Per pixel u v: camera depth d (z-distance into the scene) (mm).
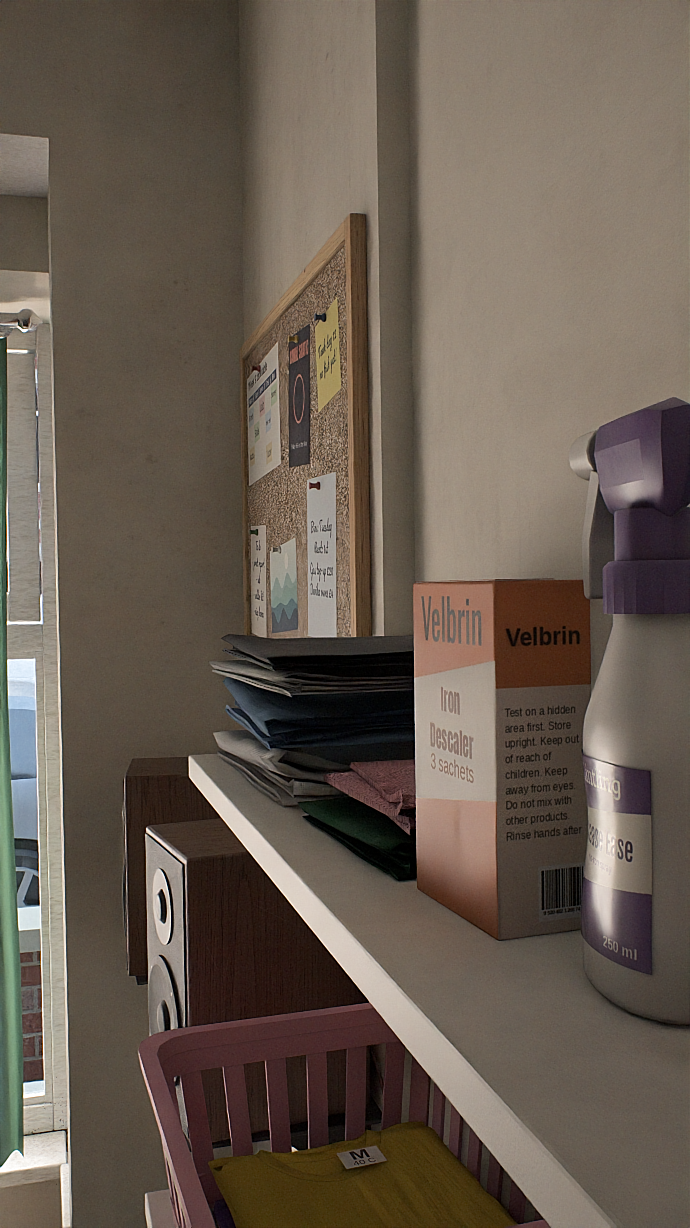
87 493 1546
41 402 2082
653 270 594
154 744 1579
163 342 1570
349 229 998
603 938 332
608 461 348
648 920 316
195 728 1594
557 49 696
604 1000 338
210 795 746
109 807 1563
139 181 1556
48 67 1519
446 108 885
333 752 762
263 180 1443
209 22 1577
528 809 398
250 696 727
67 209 1530
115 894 1568
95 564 1551
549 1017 325
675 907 314
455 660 423
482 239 819
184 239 1575
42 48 1516
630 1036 310
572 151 680
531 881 399
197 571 1590
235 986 954
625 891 324
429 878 451
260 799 670
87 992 1561
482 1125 286
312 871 497
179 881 949
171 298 1571
